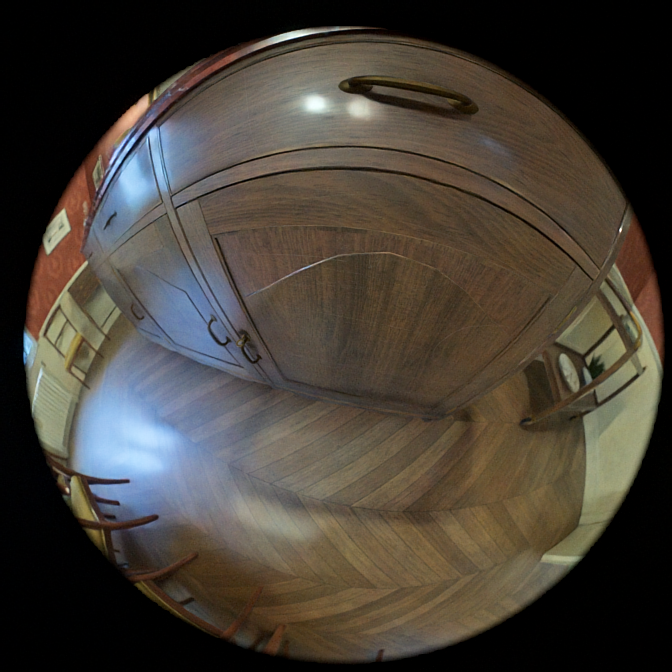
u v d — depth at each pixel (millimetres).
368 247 191
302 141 95
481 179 87
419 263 188
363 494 545
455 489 522
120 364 781
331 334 337
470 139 59
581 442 425
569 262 91
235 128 71
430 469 589
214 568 222
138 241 189
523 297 170
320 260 218
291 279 249
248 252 222
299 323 330
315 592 243
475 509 444
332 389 579
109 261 235
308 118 73
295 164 116
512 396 748
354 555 381
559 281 118
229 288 283
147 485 381
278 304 299
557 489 324
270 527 437
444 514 461
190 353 701
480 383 357
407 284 216
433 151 84
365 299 253
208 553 274
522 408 698
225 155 98
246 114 58
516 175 64
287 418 718
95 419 432
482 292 192
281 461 611
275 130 82
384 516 487
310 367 473
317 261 220
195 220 170
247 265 242
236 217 170
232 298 304
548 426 597
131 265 261
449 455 616
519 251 125
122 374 734
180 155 77
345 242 191
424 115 55
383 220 156
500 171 71
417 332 282
